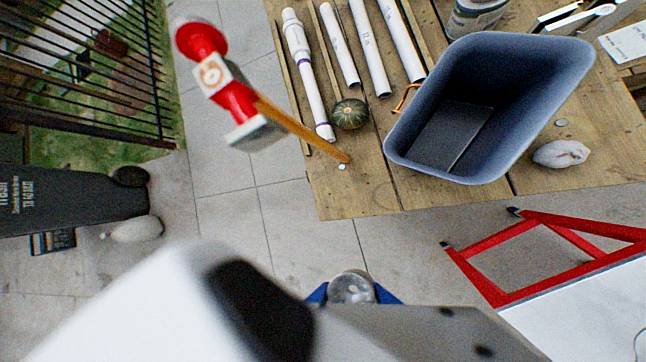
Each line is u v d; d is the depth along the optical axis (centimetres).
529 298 43.2
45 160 264.6
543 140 30.4
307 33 46.6
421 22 37.8
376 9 41.1
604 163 27.9
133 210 167.7
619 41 48.8
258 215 138.3
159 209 176.0
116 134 136.4
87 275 210.0
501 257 89.9
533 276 85.7
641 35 47.5
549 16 23.4
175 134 174.4
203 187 158.8
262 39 147.6
